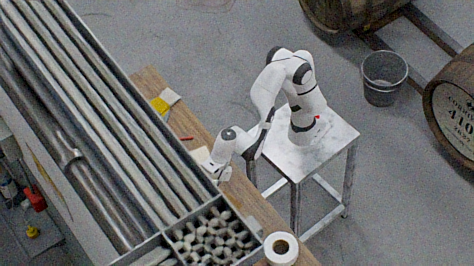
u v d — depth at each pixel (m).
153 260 1.713
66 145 2.462
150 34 5.742
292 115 4.031
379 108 5.313
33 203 3.884
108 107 1.962
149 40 5.711
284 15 5.793
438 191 4.956
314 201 4.947
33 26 2.092
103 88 1.976
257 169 5.089
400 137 5.182
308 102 3.839
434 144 5.143
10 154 3.615
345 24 5.230
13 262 4.802
